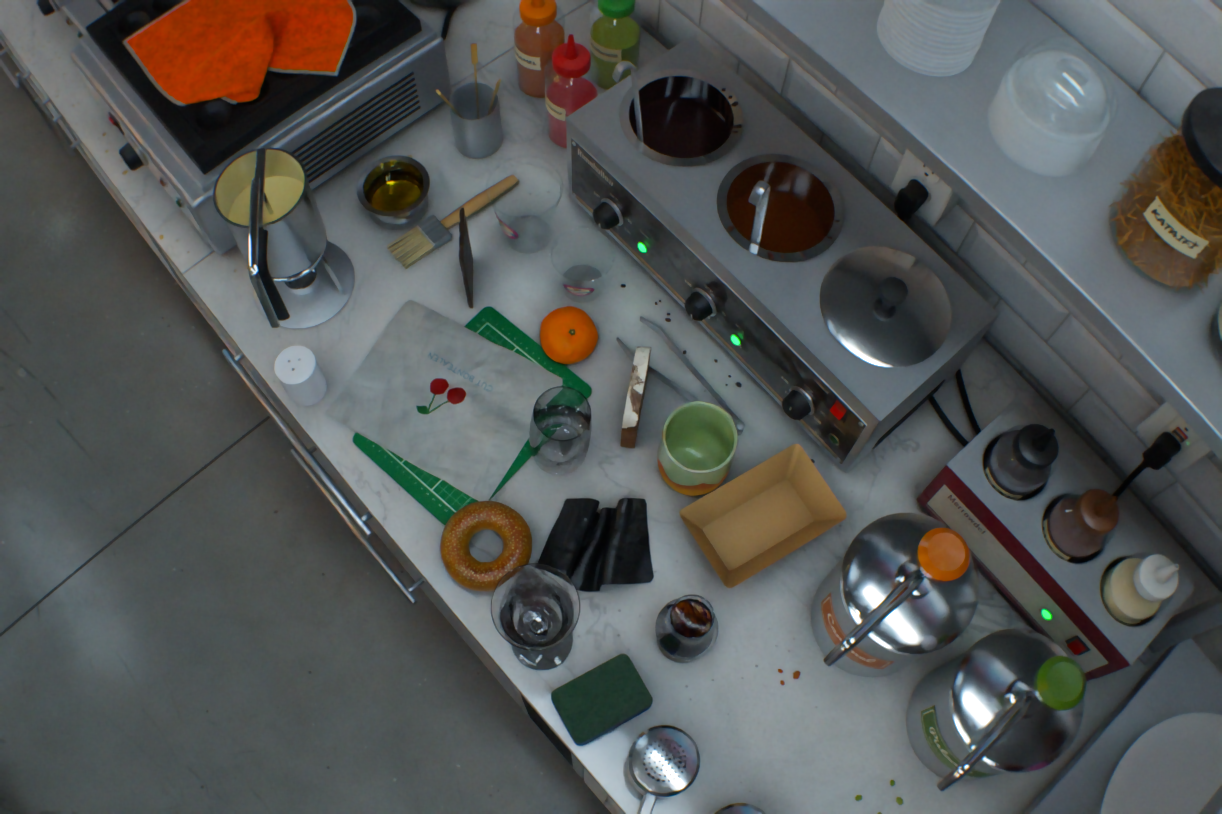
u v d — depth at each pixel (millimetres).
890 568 1043
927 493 1208
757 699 1184
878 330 1114
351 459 1273
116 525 2199
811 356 1129
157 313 2360
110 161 1416
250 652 2116
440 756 2054
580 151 1248
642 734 1085
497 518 1213
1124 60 860
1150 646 1188
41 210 2457
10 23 1514
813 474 1233
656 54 1468
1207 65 784
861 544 1055
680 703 1183
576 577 1208
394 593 2156
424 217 1379
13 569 2166
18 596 2148
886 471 1269
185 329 2346
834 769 1159
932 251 1163
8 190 2480
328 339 1323
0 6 1528
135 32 1293
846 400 1129
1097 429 1255
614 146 1204
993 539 1144
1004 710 997
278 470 2239
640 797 1150
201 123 1236
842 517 1213
